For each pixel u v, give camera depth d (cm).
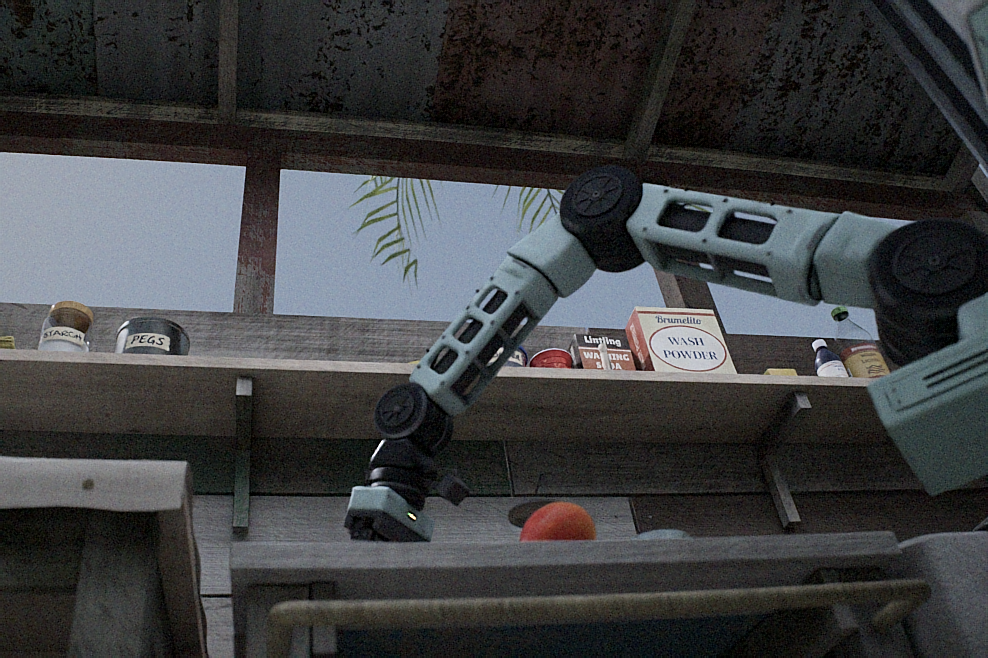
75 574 72.0
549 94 230.3
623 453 164.2
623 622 92.9
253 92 217.6
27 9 195.5
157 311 164.7
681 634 97.3
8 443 140.5
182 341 145.5
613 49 223.5
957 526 167.8
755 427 167.2
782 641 92.6
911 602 79.4
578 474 159.2
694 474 164.1
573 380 148.7
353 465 151.3
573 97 231.7
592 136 240.3
